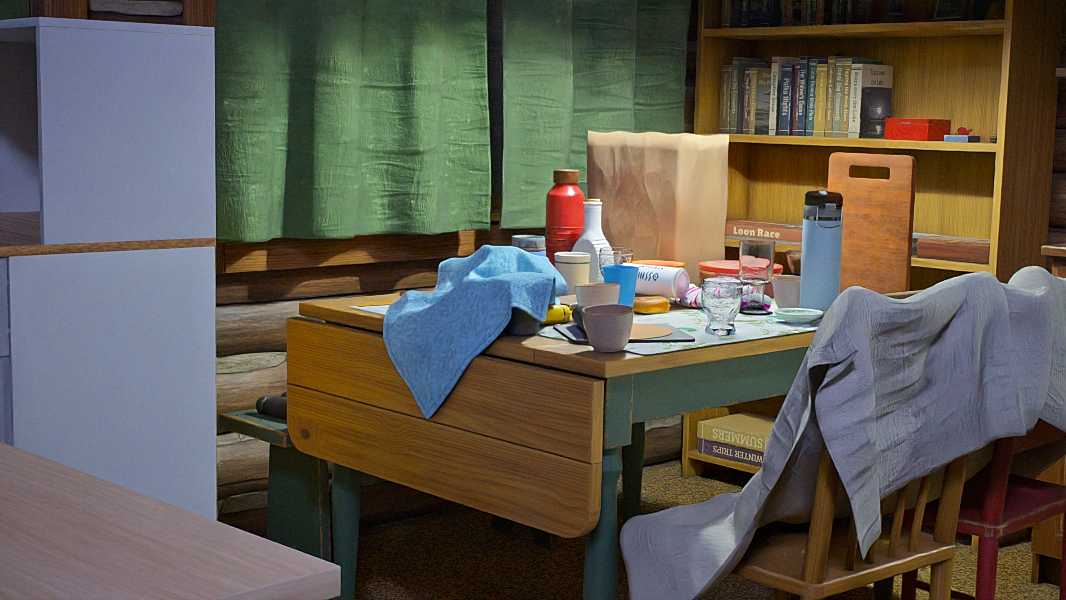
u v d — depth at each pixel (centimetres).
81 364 244.5
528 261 305.0
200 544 85.0
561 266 323.6
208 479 262.9
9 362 237.3
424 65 370.7
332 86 353.0
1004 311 234.0
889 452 224.7
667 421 483.4
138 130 246.4
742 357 275.6
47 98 235.5
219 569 80.6
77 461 246.0
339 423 293.0
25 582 77.7
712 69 454.2
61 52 236.2
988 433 235.0
